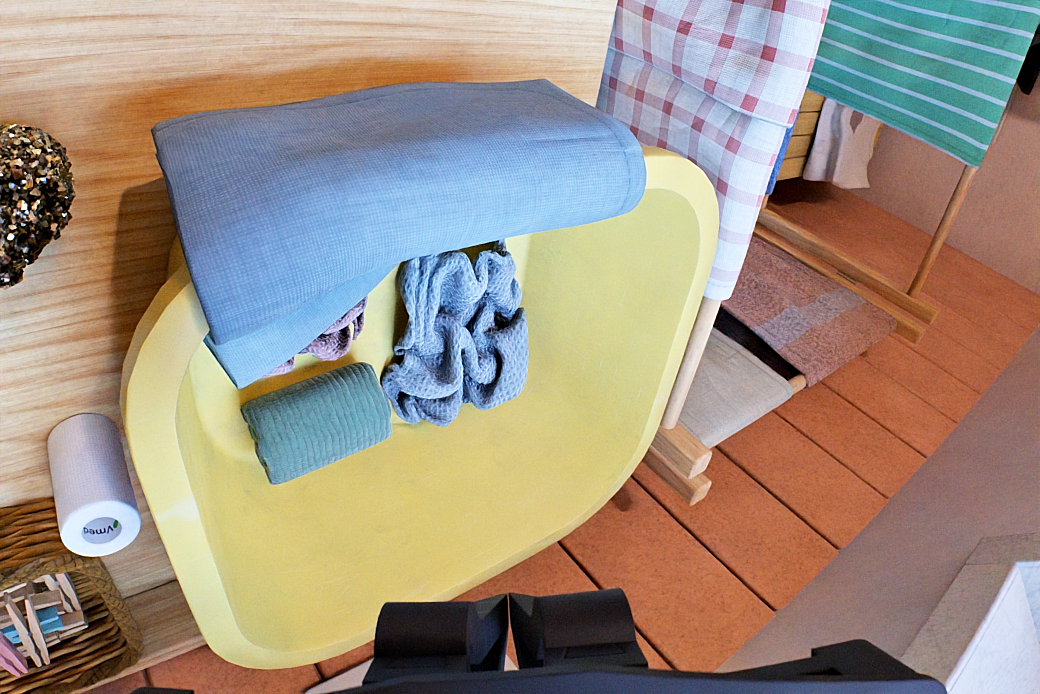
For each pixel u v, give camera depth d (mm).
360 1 334
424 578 420
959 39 767
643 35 443
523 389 545
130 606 412
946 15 769
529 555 471
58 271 293
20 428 312
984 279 1352
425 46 373
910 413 866
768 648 502
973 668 367
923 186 1522
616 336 476
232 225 203
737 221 433
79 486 294
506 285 472
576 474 508
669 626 532
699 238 398
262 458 389
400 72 372
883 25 843
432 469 490
